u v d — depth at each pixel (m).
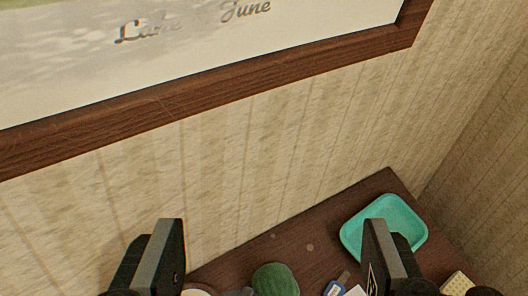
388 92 0.569
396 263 0.133
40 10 0.176
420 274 0.137
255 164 0.458
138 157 0.314
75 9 0.190
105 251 0.358
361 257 0.160
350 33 0.393
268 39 0.321
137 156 0.313
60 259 0.317
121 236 0.362
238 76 0.311
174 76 0.275
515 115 0.858
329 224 0.654
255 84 0.332
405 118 0.677
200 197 0.421
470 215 1.028
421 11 0.436
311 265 0.602
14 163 0.209
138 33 0.230
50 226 0.286
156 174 0.345
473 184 0.989
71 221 0.300
